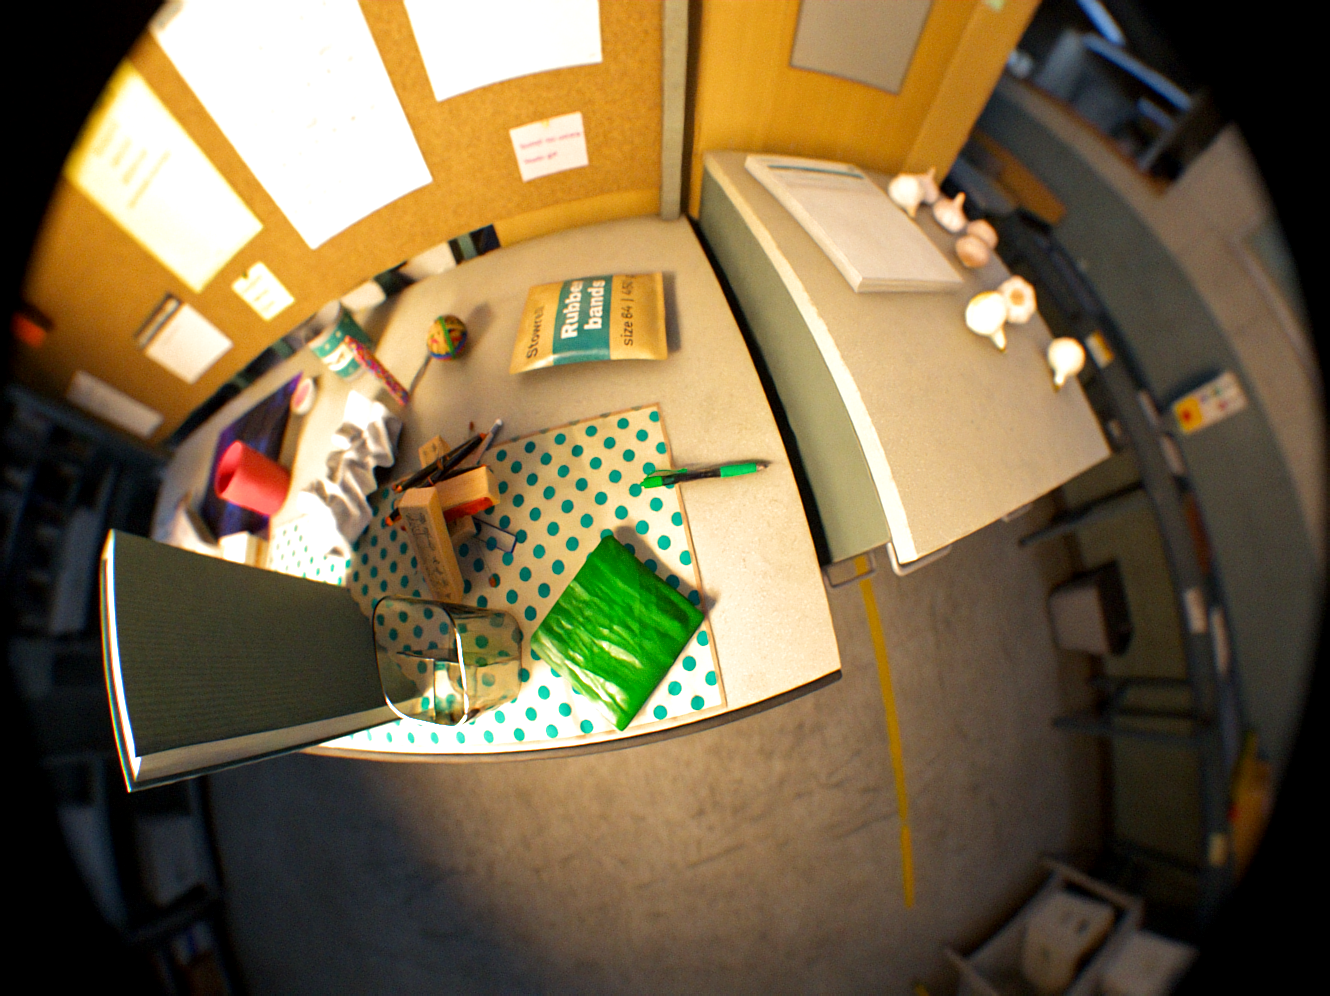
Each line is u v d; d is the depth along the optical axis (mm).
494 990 629
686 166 411
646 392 373
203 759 61
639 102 291
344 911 650
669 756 991
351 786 864
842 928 741
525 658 294
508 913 771
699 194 463
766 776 965
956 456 237
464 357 393
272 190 182
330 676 183
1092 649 796
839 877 821
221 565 140
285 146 154
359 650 241
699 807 936
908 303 290
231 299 249
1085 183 549
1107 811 642
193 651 82
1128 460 747
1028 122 650
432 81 191
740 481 345
